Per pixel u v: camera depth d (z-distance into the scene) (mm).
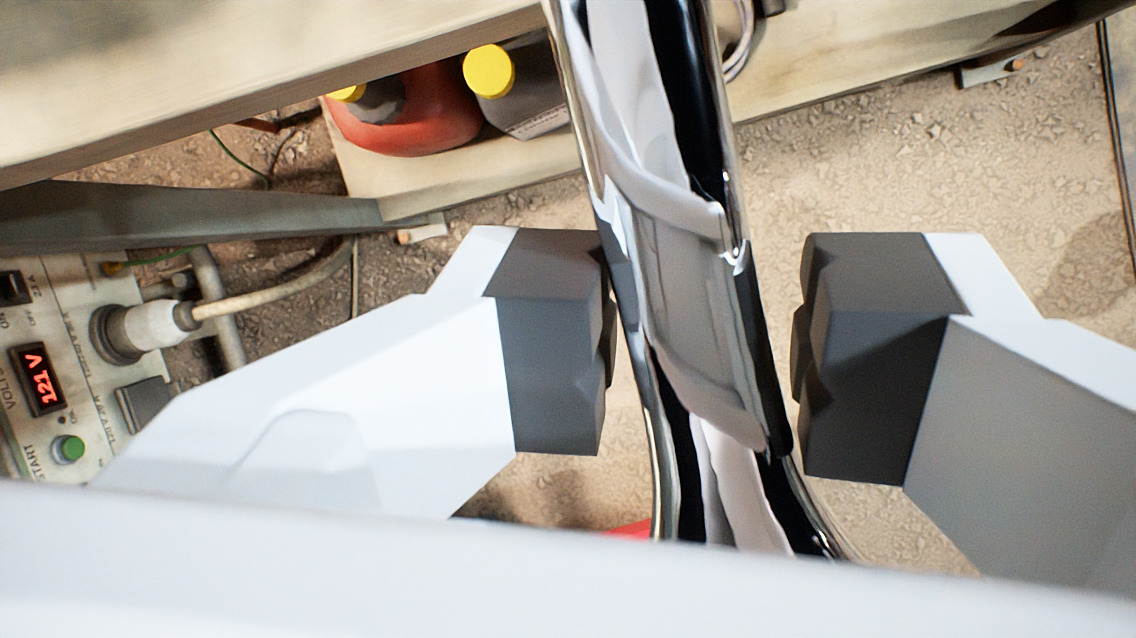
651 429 67
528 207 1021
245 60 164
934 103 944
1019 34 740
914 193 964
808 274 65
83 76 168
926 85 941
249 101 173
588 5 52
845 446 60
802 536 67
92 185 406
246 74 164
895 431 59
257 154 1049
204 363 1112
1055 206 949
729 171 56
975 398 51
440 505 61
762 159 977
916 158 957
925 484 58
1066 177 942
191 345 1110
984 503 53
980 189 955
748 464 64
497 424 64
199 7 163
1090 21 722
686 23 52
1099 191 941
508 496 1096
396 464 55
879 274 58
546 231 69
